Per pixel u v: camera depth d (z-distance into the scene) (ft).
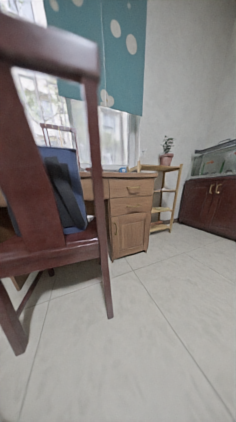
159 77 3.377
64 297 2.035
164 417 0.944
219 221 4.021
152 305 1.843
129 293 2.068
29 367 1.238
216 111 4.455
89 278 2.449
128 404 1.006
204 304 1.831
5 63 0.560
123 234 2.678
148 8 2.767
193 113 4.237
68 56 0.593
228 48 3.883
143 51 2.869
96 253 1.334
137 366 1.219
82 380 1.142
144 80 3.252
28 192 0.920
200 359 1.253
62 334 1.512
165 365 1.219
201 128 4.615
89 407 0.999
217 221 4.081
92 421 0.938
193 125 4.417
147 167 3.479
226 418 0.932
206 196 4.316
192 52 3.499
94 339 1.451
